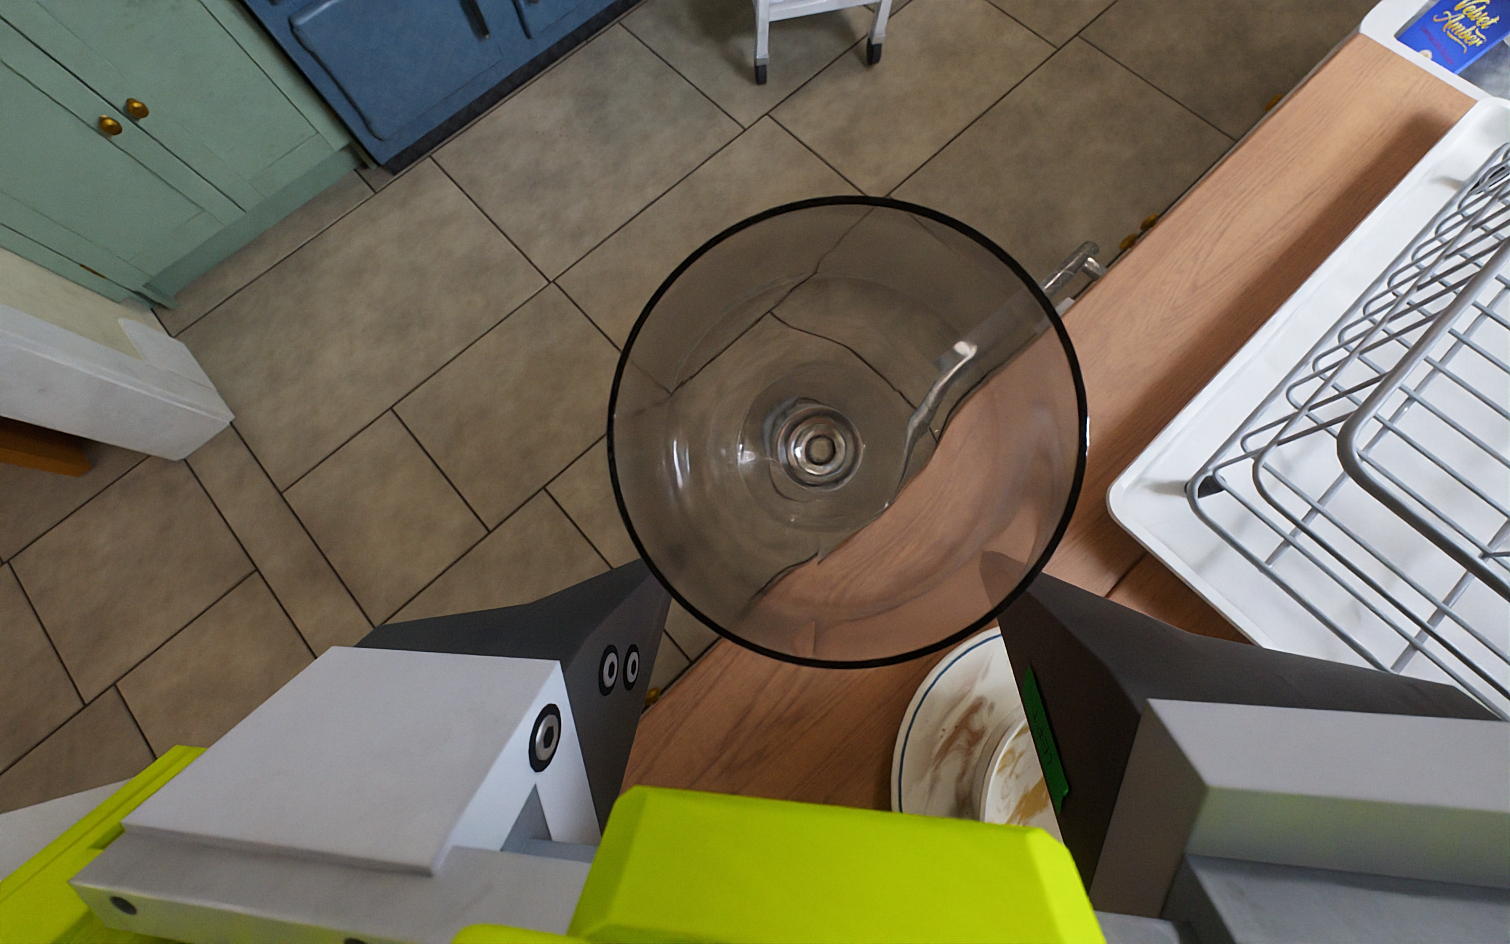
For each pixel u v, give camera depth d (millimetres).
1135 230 1454
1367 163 433
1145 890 63
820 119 1584
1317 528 360
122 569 1324
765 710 349
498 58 1489
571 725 79
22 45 1000
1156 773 61
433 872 51
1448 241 339
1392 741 56
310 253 1533
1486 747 54
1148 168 1500
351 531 1327
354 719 68
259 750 65
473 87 1532
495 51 1470
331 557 1313
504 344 1439
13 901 60
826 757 340
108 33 1065
